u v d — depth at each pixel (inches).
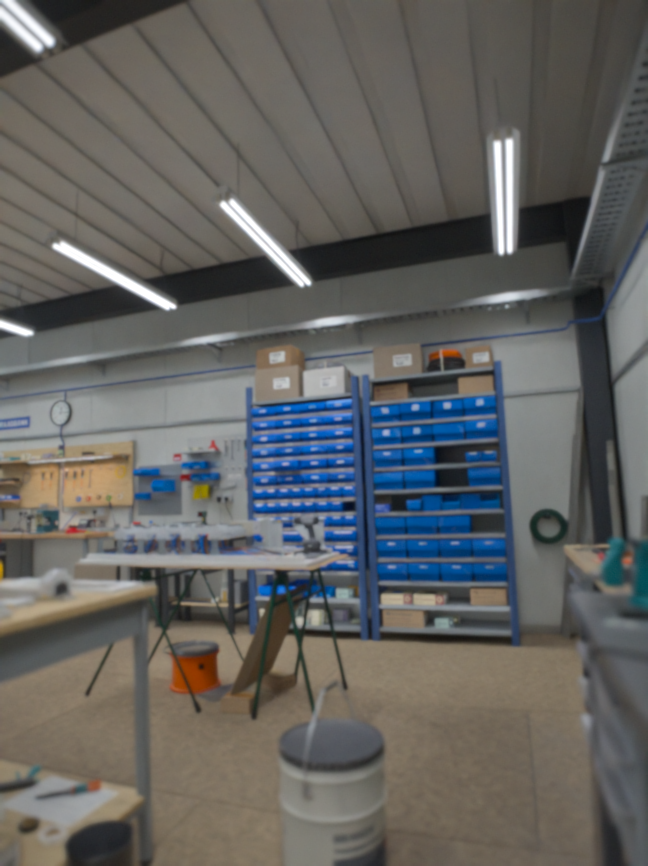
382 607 171.33
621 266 143.58
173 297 226.49
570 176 164.42
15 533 210.93
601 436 165.06
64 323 244.76
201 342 211.20
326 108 133.17
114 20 90.22
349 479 179.68
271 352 195.99
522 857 63.46
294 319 211.24
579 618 46.67
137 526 132.30
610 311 162.53
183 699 123.45
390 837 69.14
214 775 87.40
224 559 116.57
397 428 175.72
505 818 72.05
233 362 218.20
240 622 204.67
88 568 125.66
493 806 75.22
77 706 119.42
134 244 198.21
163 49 112.64
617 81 122.79
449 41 111.58
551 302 177.23
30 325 252.28
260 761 92.11
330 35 109.51
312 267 206.72
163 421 226.36
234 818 74.69
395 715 110.64
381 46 112.72
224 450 214.87
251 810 76.70
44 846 54.75
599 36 111.17
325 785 58.30
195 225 186.52
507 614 175.29
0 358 262.04
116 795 65.51
